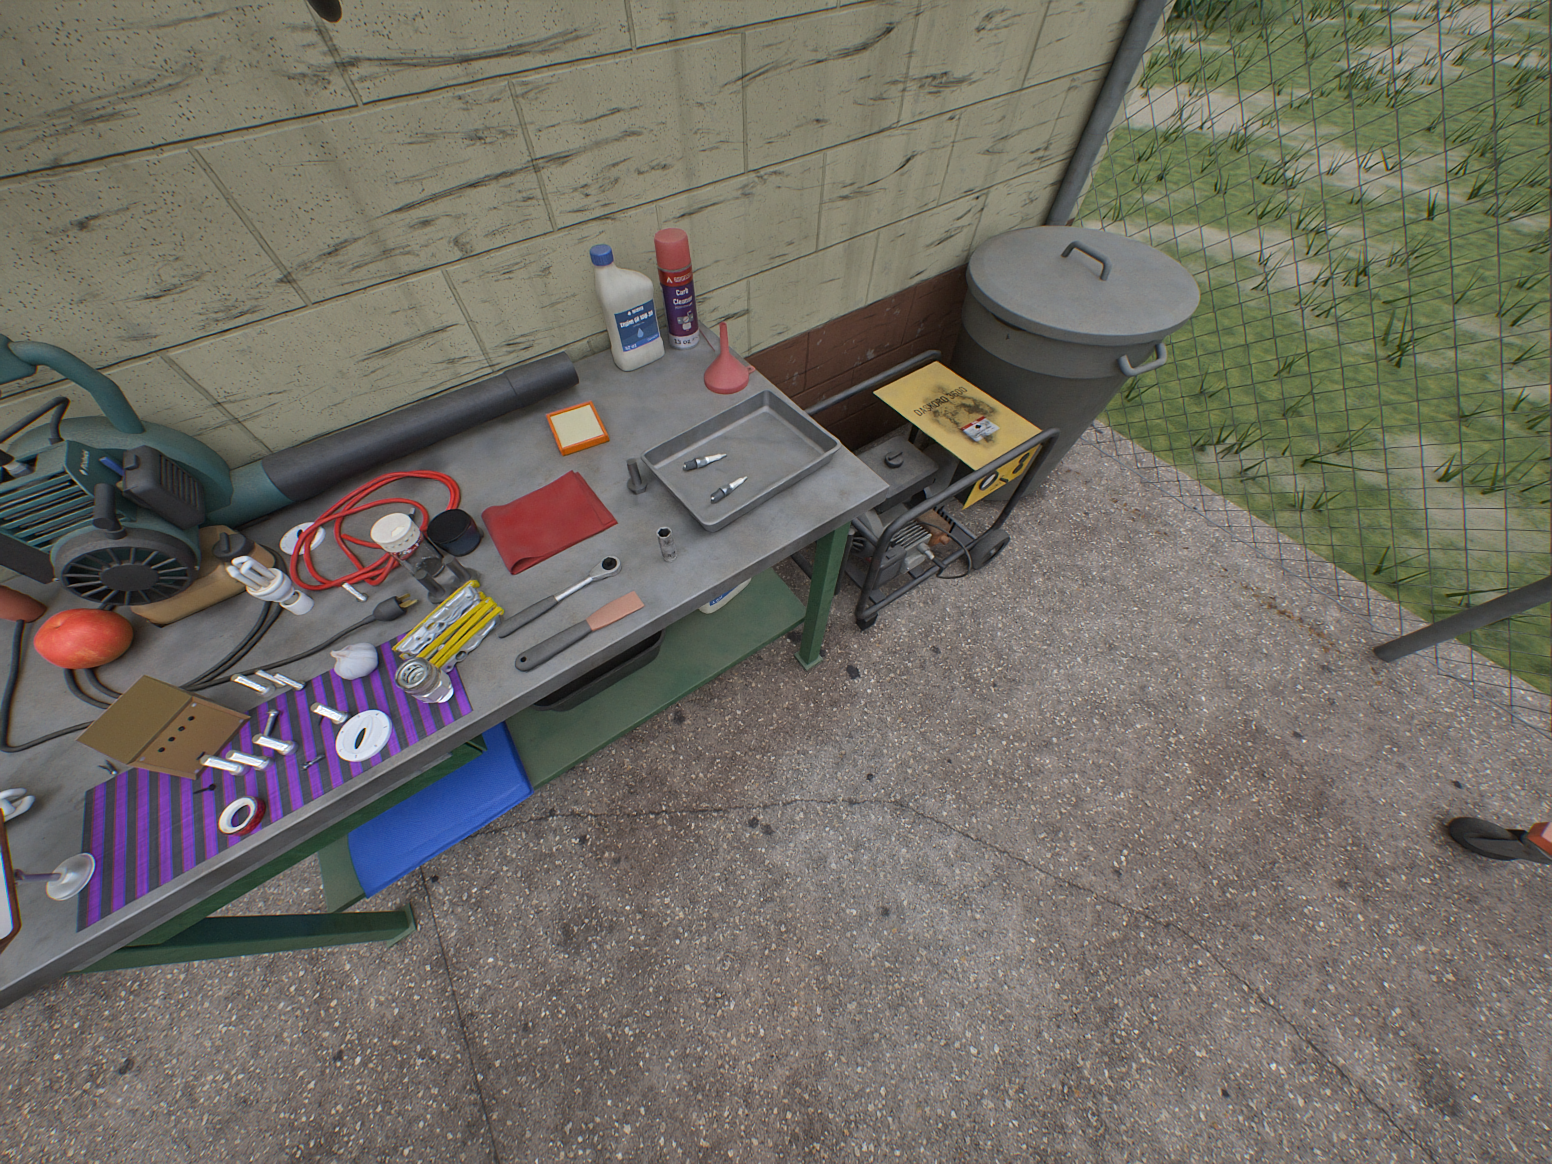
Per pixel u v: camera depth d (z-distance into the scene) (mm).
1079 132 1456
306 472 826
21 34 513
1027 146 1382
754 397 941
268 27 590
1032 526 1767
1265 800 1271
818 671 1497
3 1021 1110
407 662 623
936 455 1547
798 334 1397
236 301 735
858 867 1220
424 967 1139
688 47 821
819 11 888
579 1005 1095
